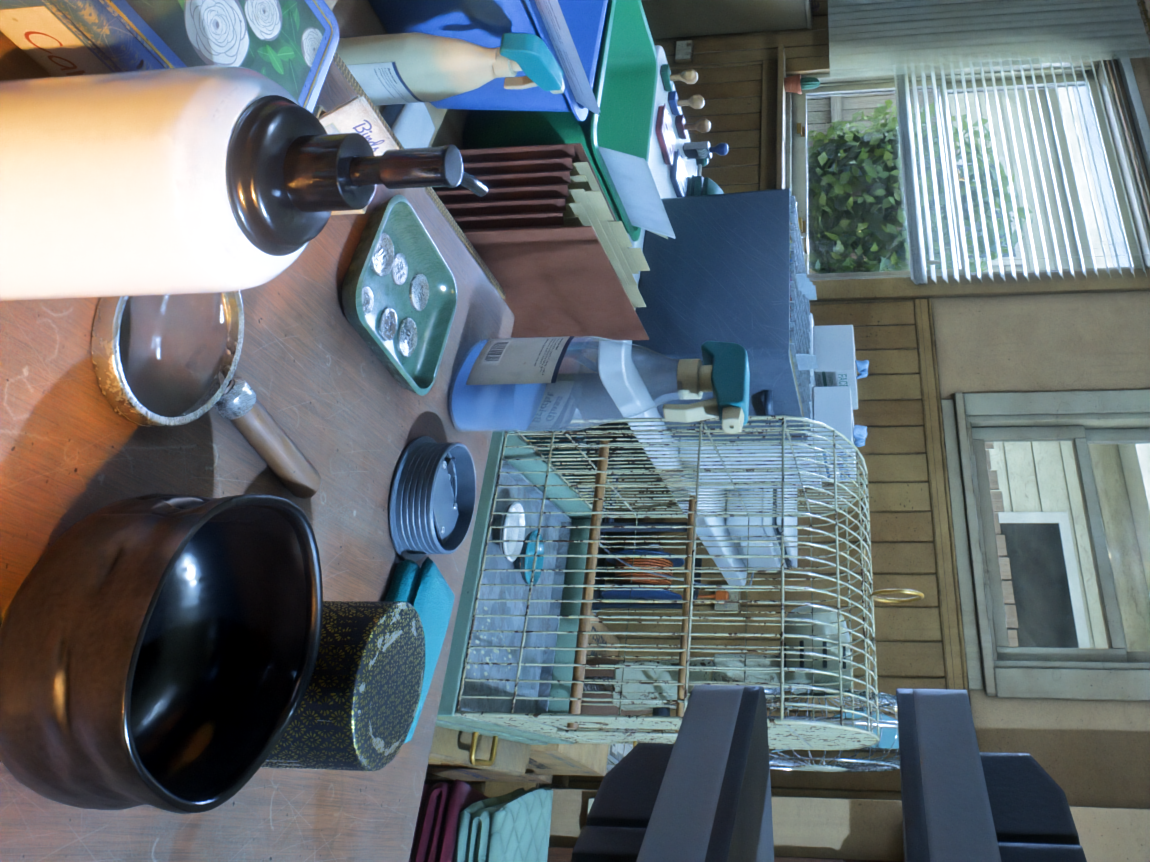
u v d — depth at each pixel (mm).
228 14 451
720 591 3028
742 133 4208
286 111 354
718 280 1578
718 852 68
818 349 1959
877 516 3154
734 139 4194
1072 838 73
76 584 357
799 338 1613
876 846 2359
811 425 1844
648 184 1364
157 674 430
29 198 328
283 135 349
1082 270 3570
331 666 464
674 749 80
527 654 1155
